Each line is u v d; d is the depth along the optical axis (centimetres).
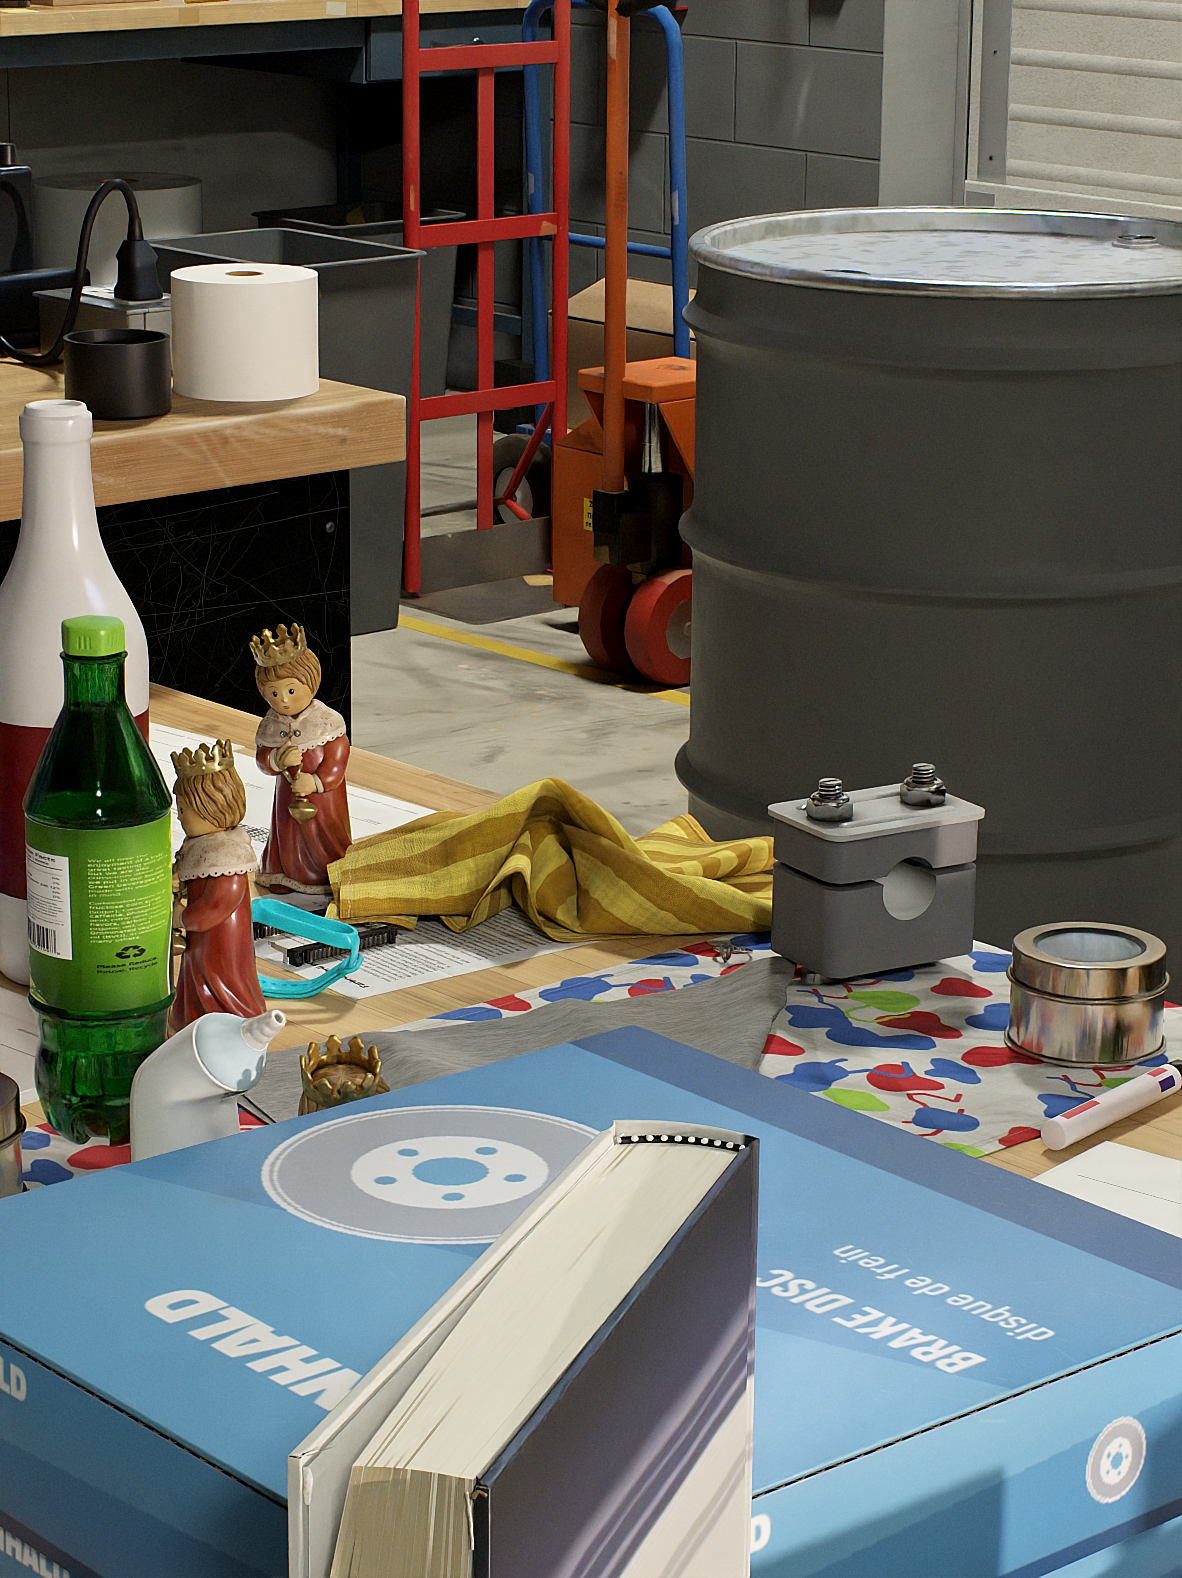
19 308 274.0
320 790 200.1
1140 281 379.9
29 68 778.5
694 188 760.6
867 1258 120.5
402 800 219.1
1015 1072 175.6
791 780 399.9
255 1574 105.5
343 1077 136.9
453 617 614.2
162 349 248.6
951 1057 177.5
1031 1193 125.9
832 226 432.0
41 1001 163.1
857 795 189.7
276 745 200.0
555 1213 90.6
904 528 386.3
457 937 194.4
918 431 383.2
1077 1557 114.9
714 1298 91.7
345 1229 122.4
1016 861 393.7
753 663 401.0
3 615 181.7
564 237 630.4
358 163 828.5
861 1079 174.5
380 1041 175.9
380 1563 77.4
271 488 258.6
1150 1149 166.5
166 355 249.3
